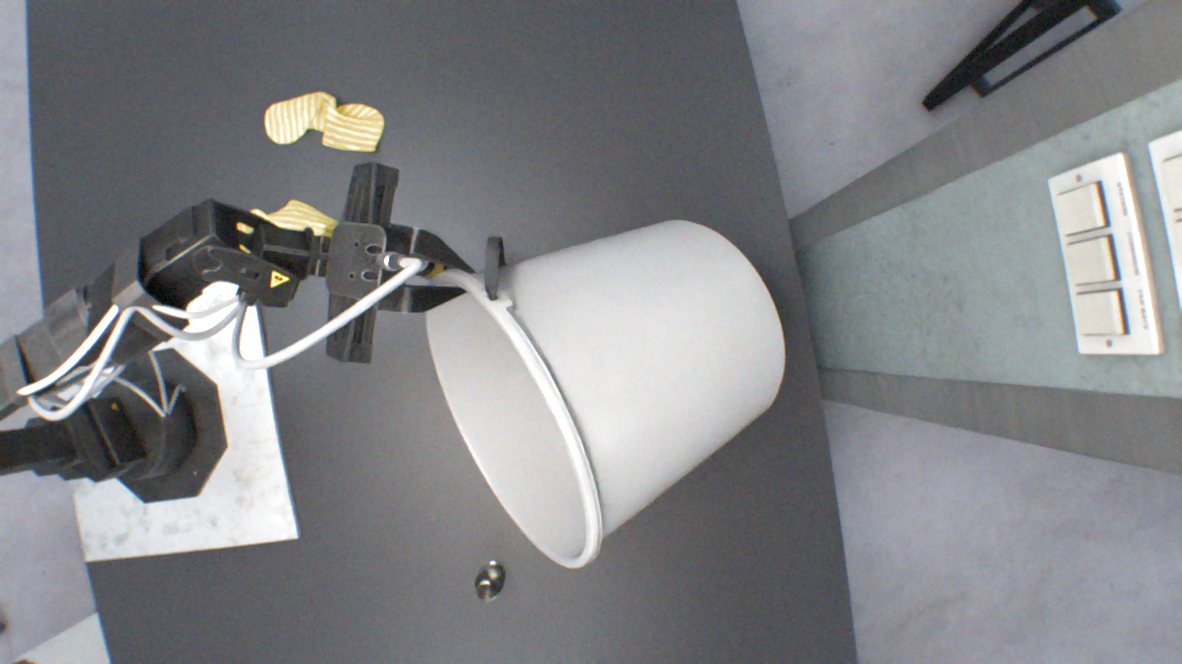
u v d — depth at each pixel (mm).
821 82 1628
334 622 851
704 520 856
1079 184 455
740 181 871
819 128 1624
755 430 860
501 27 879
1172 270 388
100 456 681
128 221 870
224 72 877
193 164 873
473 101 875
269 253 451
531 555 854
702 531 855
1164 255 393
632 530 855
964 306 669
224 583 852
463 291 564
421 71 877
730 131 873
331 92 876
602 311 519
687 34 878
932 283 730
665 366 523
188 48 879
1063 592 1581
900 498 1592
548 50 877
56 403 616
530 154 872
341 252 418
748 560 854
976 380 666
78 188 872
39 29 881
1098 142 436
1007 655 1575
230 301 457
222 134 874
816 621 851
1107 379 467
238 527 842
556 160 872
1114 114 414
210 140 874
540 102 875
